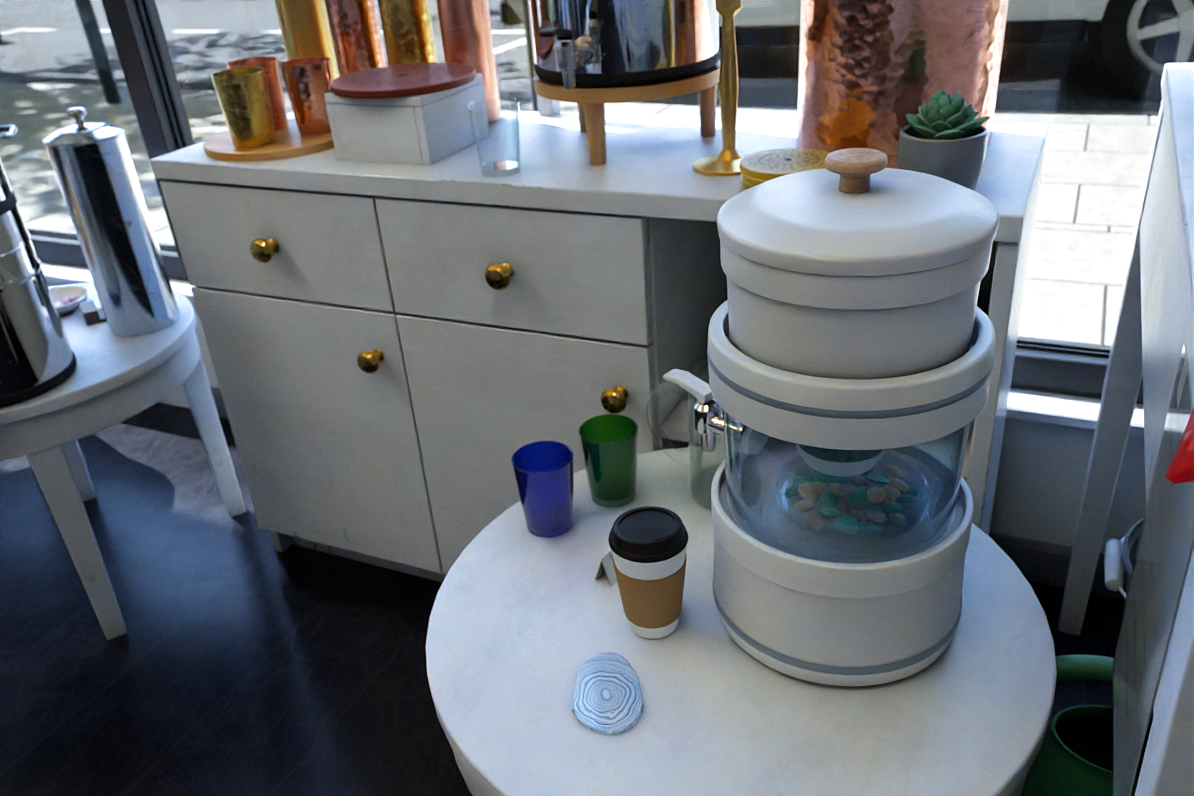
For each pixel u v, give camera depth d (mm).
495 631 871
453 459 1412
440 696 806
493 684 814
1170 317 701
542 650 845
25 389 1367
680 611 846
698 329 1335
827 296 637
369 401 1431
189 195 1393
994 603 858
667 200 1077
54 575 1721
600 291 1173
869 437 667
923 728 743
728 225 686
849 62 1059
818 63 1092
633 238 1121
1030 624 833
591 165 1202
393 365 1376
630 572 805
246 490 1919
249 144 1355
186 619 1589
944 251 621
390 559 1578
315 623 1556
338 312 1374
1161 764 464
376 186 1239
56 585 1696
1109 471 1282
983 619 842
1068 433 1405
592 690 793
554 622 875
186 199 1399
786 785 706
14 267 1325
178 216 1422
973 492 1087
